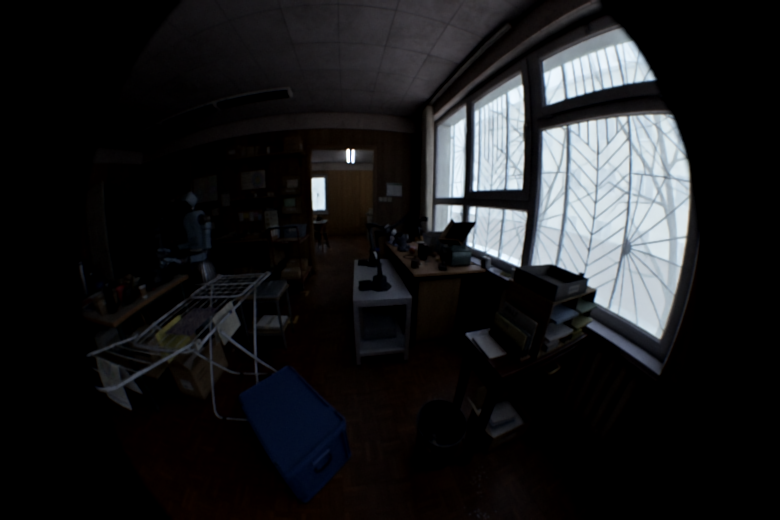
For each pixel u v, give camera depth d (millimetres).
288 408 880
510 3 782
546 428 952
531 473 717
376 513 651
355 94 2585
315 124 3128
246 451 822
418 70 1977
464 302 2590
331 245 6480
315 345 1873
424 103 2837
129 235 2114
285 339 1753
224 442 819
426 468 872
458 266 1883
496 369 691
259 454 833
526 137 1320
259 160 3071
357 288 1688
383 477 830
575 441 782
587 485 491
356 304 1485
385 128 3402
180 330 629
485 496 676
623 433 507
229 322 892
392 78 2180
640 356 489
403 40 1473
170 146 2426
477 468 832
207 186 2908
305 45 1431
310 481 686
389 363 1696
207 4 521
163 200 2587
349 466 877
